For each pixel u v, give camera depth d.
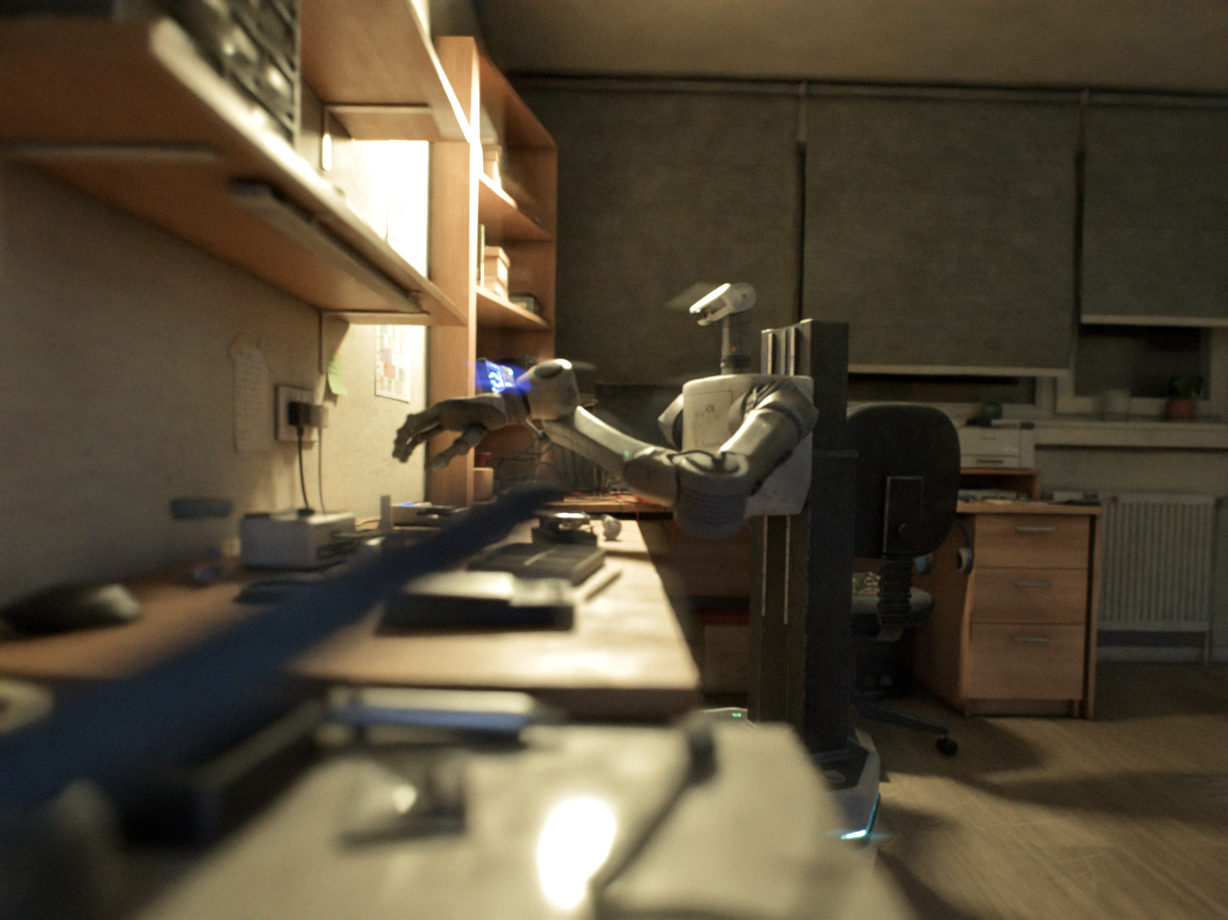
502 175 2.536
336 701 0.431
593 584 0.827
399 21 1.100
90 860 0.243
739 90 3.324
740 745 0.432
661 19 2.897
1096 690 3.042
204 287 0.986
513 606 0.620
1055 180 3.376
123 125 0.587
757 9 2.817
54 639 0.553
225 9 0.648
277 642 0.131
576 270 3.370
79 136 0.609
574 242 3.366
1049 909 1.554
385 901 0.277
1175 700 2.924
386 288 1.110
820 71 3.270
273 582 0.136
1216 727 2.629
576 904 0.277
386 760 0.395
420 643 0.565
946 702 2.873
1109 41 2.967
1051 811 1.991
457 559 0.140
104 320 0.789
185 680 0.128
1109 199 3.380
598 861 0.294
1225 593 3.479
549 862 0.306
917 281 3.382
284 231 0.814
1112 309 3.391
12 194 0.661
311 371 1.349
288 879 0.289
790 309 3.382
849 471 1.640
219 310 1.025
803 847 0.320
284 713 0.395
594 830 0.332
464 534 0.140
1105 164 3.375
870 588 2.427
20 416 0.677
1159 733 2.567
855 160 3.366
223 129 0.594
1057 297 3.389
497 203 2.500
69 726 0.124
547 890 0.286
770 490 1.540
